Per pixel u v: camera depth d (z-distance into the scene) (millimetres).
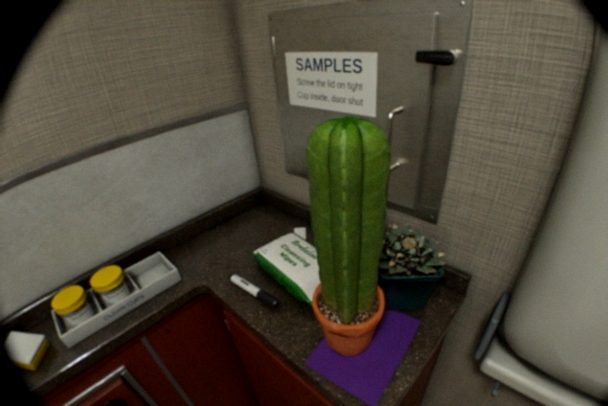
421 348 475
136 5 504
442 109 448
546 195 402
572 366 356
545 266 350
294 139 687
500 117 400
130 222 647
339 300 406
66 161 510
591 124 263
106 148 558
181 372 687
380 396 414
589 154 271
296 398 568
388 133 472
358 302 423
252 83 725
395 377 436
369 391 420
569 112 338
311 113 615
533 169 400
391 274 505
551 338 364
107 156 566
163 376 648
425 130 472
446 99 437
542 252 355
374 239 358
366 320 423
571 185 300
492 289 532
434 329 503
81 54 469
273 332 517
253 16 620
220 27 647
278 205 868
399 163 528
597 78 250
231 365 823
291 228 785
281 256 610
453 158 475
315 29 515
